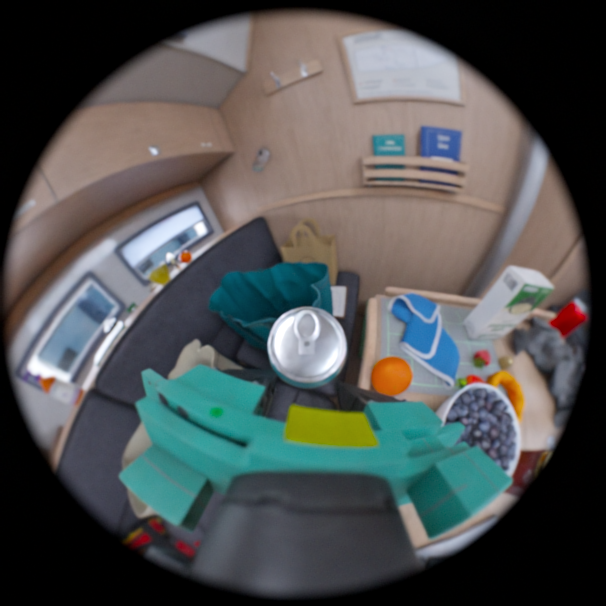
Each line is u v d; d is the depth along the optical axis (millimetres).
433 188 327
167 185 442
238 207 758
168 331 363
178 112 165
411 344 212
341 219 627
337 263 846
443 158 209
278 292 524
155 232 512
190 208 660
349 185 485
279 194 627
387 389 152
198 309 466
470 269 448
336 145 366
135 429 201
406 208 449
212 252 503
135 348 262
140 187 287
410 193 390
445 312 233
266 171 540
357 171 424
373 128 263
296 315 106
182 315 410
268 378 86
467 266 450
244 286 556
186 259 495
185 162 342
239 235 612
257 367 559
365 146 331
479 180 184
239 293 575
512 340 112
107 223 274
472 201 254
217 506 165
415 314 237
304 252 695
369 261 743
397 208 470
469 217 307
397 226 530
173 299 378
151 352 307
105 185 130
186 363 313
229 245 568
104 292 320
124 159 128
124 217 340
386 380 155
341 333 94
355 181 461
